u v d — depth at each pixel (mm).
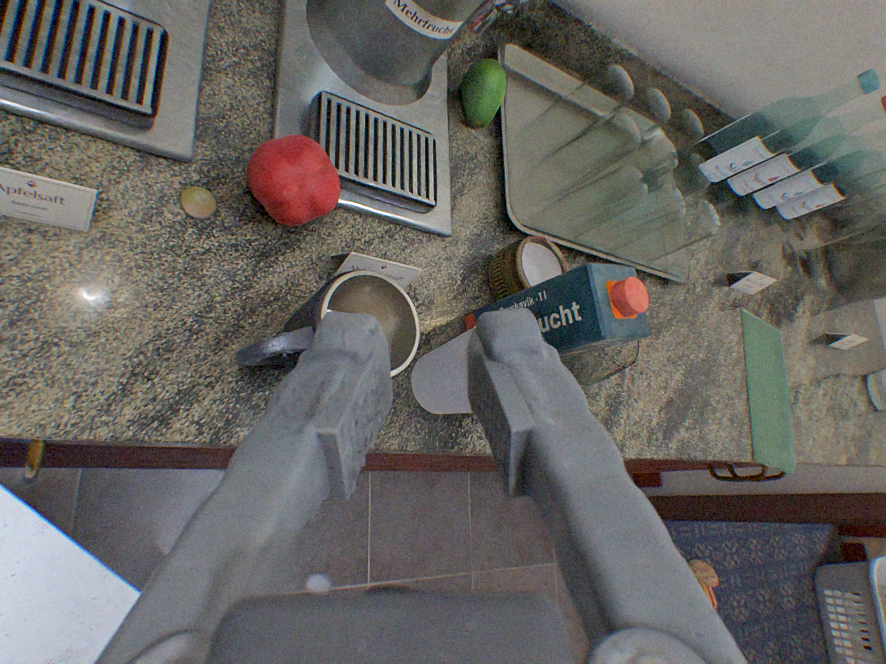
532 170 810
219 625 52
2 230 431
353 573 1448
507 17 827
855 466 1206
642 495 108
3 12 455
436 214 671
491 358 142
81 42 467
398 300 509
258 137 575
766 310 1124
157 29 507
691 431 878
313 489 123
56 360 431
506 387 134
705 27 904
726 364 987
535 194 800
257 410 508
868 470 1568
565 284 547
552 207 815
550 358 146
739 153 970
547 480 116
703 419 905
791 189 1078
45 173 458
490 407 138
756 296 1114
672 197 991
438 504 1639
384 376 152
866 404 1293
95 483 1183
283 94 590
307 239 579
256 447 121
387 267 577
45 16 456
